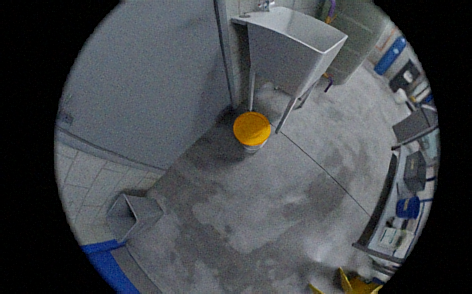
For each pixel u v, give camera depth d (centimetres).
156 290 64.7
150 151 78.7
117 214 69.3
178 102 72.2
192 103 82.4
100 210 58.9
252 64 74.5
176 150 103.5
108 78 30.7
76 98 21.7
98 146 42.4
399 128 112.4
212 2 38.2
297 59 49.7
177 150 104.6
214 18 46.6
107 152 48.3
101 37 17.3
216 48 63.2
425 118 64.9
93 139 37.9
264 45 55.6
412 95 123.7
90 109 30.3
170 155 100.9
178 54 49.8
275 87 137.4
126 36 25.6
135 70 38.9
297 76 57.9
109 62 27.0
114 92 36.8
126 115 48.7
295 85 63.8
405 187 80.1
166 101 64.5
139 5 19.5
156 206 93.5
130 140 59.3
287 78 64.0
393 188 81.5
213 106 103.1
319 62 44.7
